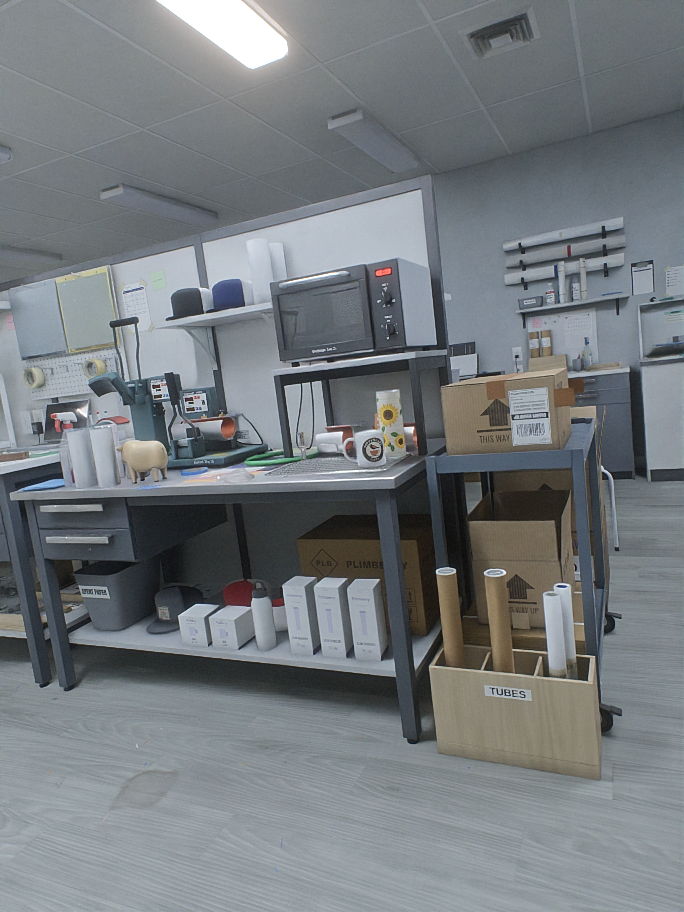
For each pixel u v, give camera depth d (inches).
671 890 48.68
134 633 92.78
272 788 65.93
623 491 173.63
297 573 107.38
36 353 121.90
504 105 161.13
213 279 104.06
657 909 47.24
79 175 173.82
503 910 48.55
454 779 63.86
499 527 71.55
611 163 190.88
